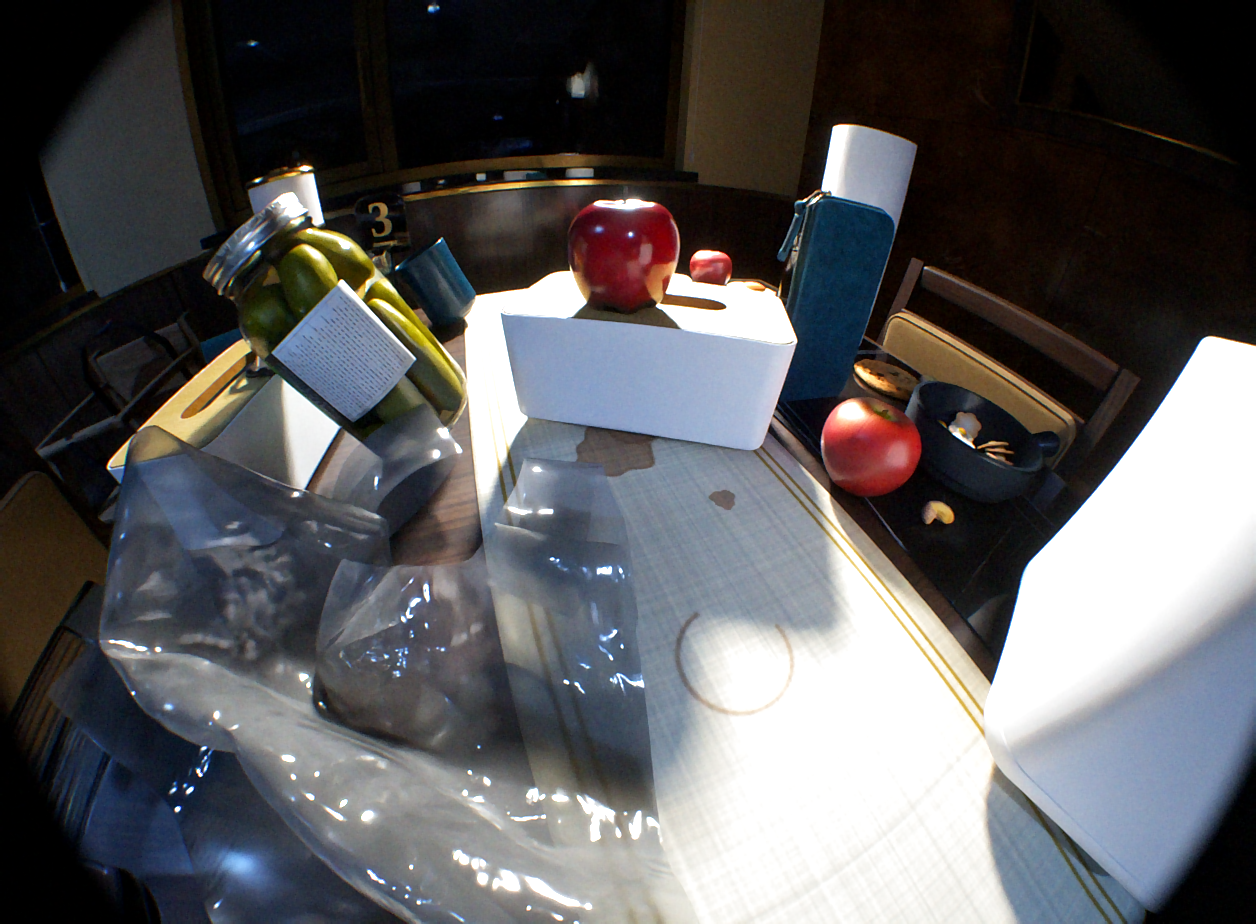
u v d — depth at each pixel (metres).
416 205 0.782
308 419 0.255
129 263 0.486
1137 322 0.379
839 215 0.248
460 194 0.817
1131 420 0.430
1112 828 0.059
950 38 0.456
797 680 0.173
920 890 0.093
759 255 1.222
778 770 0.141
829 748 0.147
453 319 0.465
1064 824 0.077
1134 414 0.423
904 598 0.207
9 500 0.144
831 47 0.736
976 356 0.453
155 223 0.478
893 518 0.256
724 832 0.123
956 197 0.648
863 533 0.246
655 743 0.151
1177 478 0.075
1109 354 0.448
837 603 0.206
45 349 0.411
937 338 0.501
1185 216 0.233
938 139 0.621
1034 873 0.082
